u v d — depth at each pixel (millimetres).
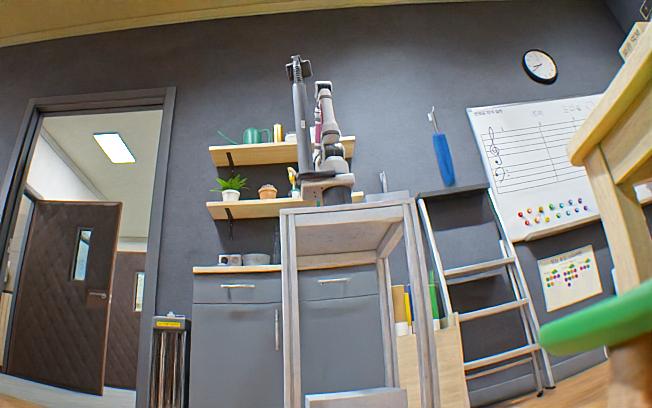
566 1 2918
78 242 4051
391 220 1103
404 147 2377
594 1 2875
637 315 111
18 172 2662
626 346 125
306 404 1018
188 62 3035
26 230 4232
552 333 176
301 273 1656
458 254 1924
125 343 4877
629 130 358
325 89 1651
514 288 1586
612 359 131
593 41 2611
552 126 2240
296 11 3210
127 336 4940
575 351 153
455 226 2023
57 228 4139
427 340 866
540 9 2899
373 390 995
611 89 361
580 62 2516
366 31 2988
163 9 3295
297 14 3189
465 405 1153
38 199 4441
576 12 2825
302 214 1133
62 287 3715
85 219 4176
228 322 1563
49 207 4313
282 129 2487
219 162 2440
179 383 1548
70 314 3529
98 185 5841
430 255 1955
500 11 2941
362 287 1574
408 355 1344
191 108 2777
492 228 1966
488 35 2808
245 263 1951
